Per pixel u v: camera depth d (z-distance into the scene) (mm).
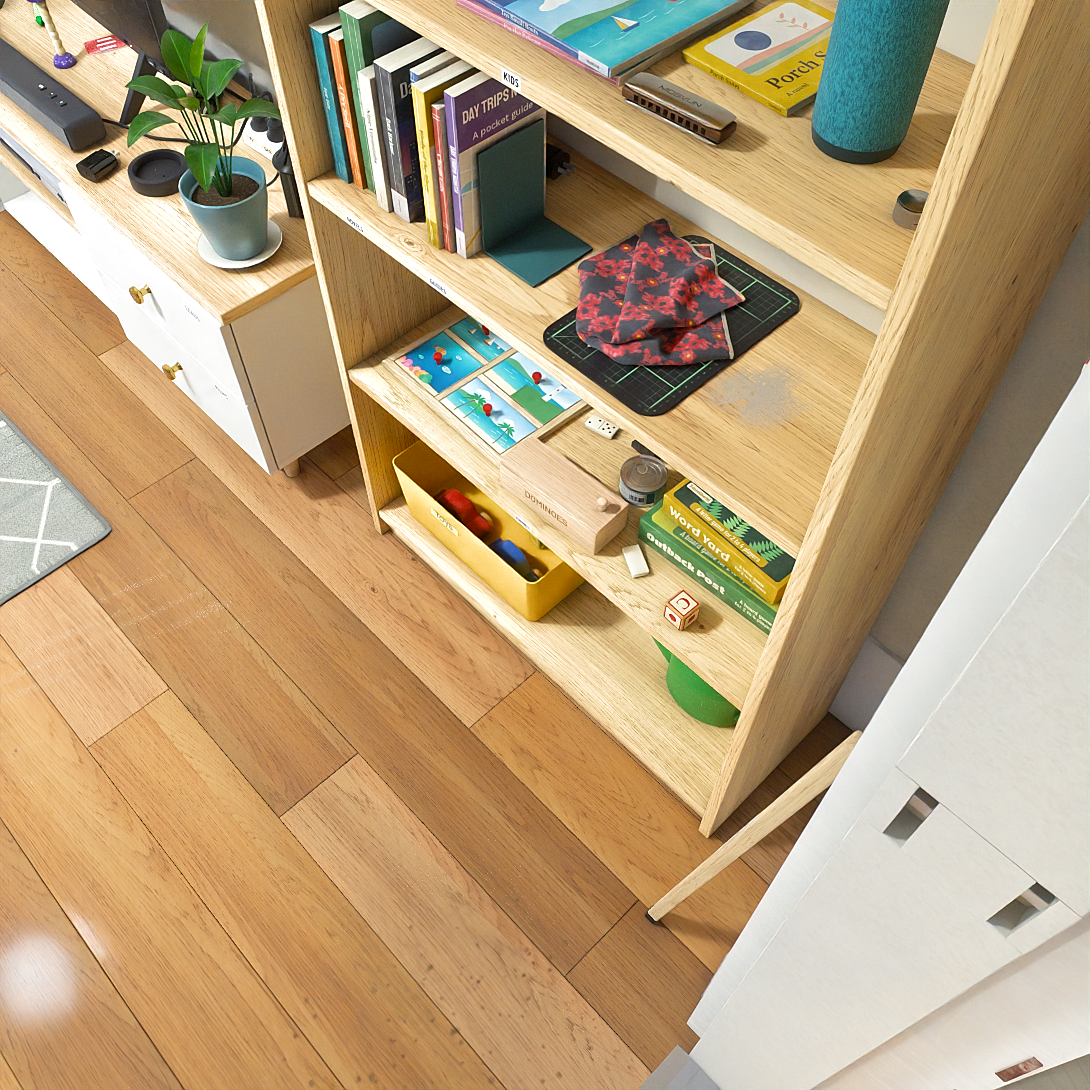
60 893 1570
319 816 1640
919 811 656
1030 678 468
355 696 1761
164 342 1913
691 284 1182
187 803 1652
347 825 1632
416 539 1859
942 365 867
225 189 1592
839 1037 937
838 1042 947
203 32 1361
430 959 1515
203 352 1755
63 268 2395
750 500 1024
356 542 1947
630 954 1520
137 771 1683
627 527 1424
